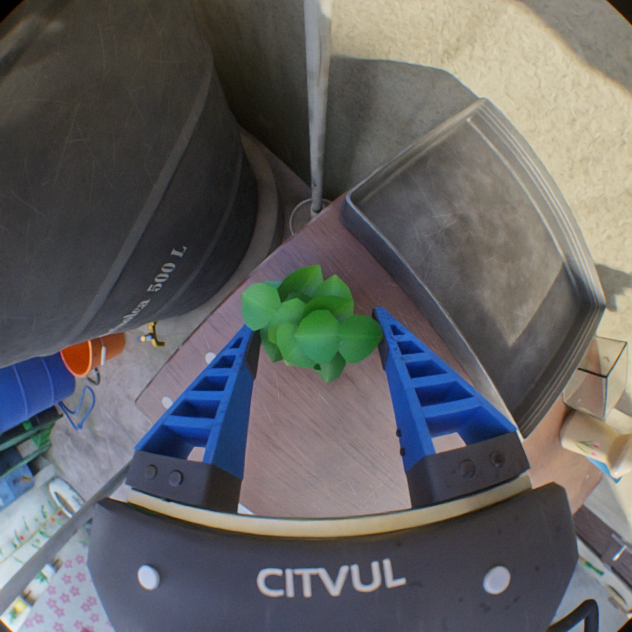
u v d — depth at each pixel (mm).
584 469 234
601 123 60
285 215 951
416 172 178
